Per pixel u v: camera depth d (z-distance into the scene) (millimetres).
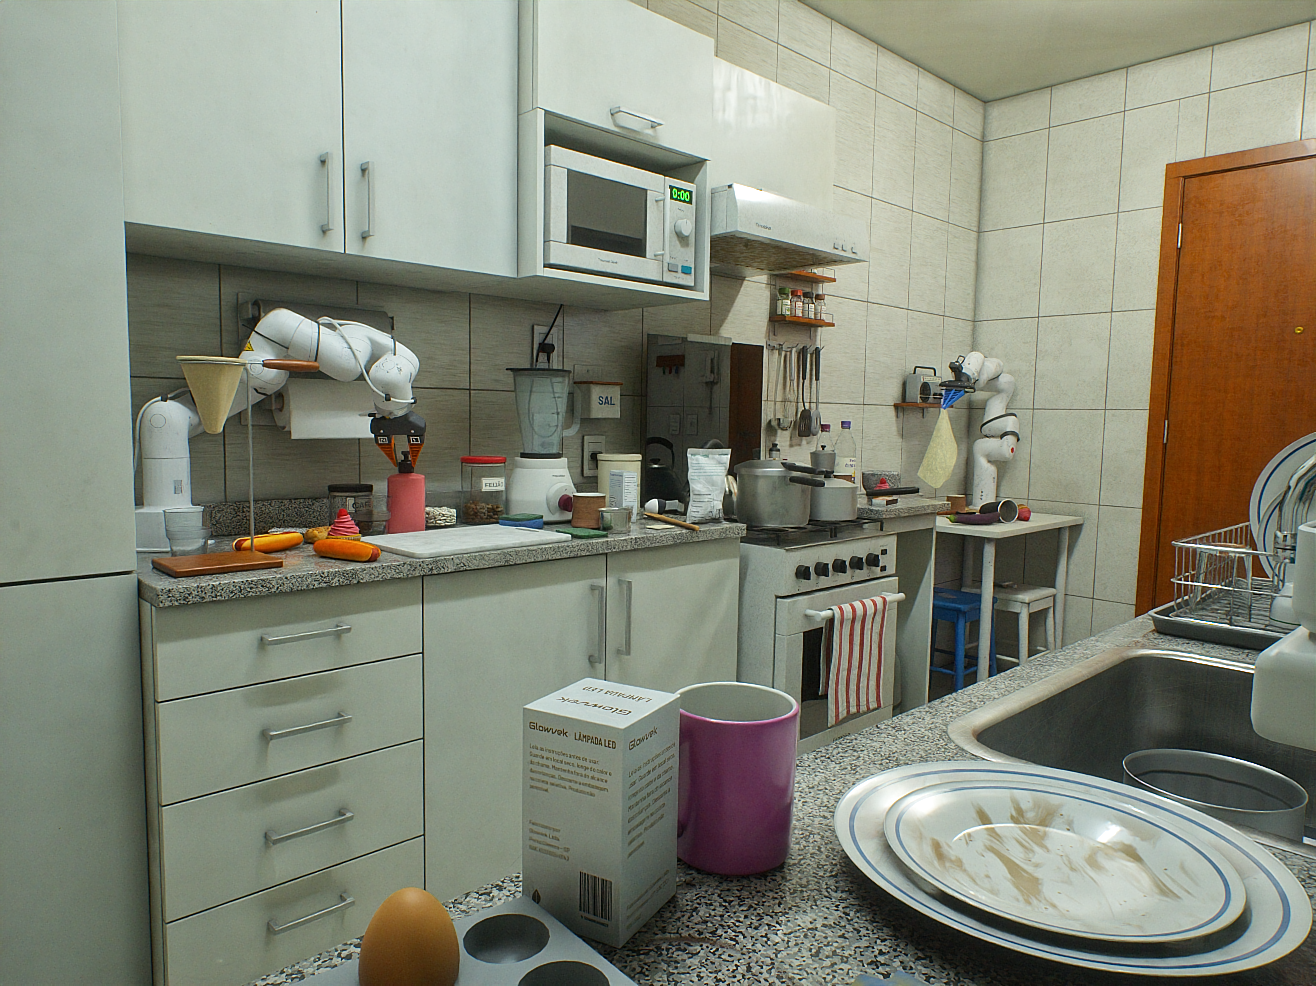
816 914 483
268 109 1583
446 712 1704
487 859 1798
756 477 2334
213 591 1374
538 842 468
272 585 1436
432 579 1660
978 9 3109
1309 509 1203
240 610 1424
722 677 2258
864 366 3524
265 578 1428
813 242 2454
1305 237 3195
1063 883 501
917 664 3068
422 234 1807
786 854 535
